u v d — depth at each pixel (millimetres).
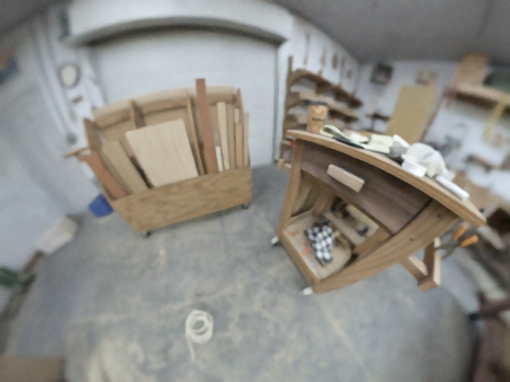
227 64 1007
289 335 419
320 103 285
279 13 564
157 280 622
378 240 439
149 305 480
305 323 460
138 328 353
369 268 238
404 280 487
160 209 806
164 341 343
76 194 915
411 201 134
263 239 958
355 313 441
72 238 686
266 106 1557
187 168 729
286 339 404
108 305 384
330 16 582
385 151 215
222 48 859
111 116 452
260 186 1640
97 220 997
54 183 621
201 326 449
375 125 1852
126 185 604
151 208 762
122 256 706
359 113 2084
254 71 1171
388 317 350
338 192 324
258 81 1282
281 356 336
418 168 104
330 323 433
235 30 750
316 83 1461
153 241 881
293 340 395
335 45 1094
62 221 601
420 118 402
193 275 694
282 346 376
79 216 1005
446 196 65
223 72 1064
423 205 113
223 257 823
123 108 484
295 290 624
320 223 772
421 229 119
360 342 304
